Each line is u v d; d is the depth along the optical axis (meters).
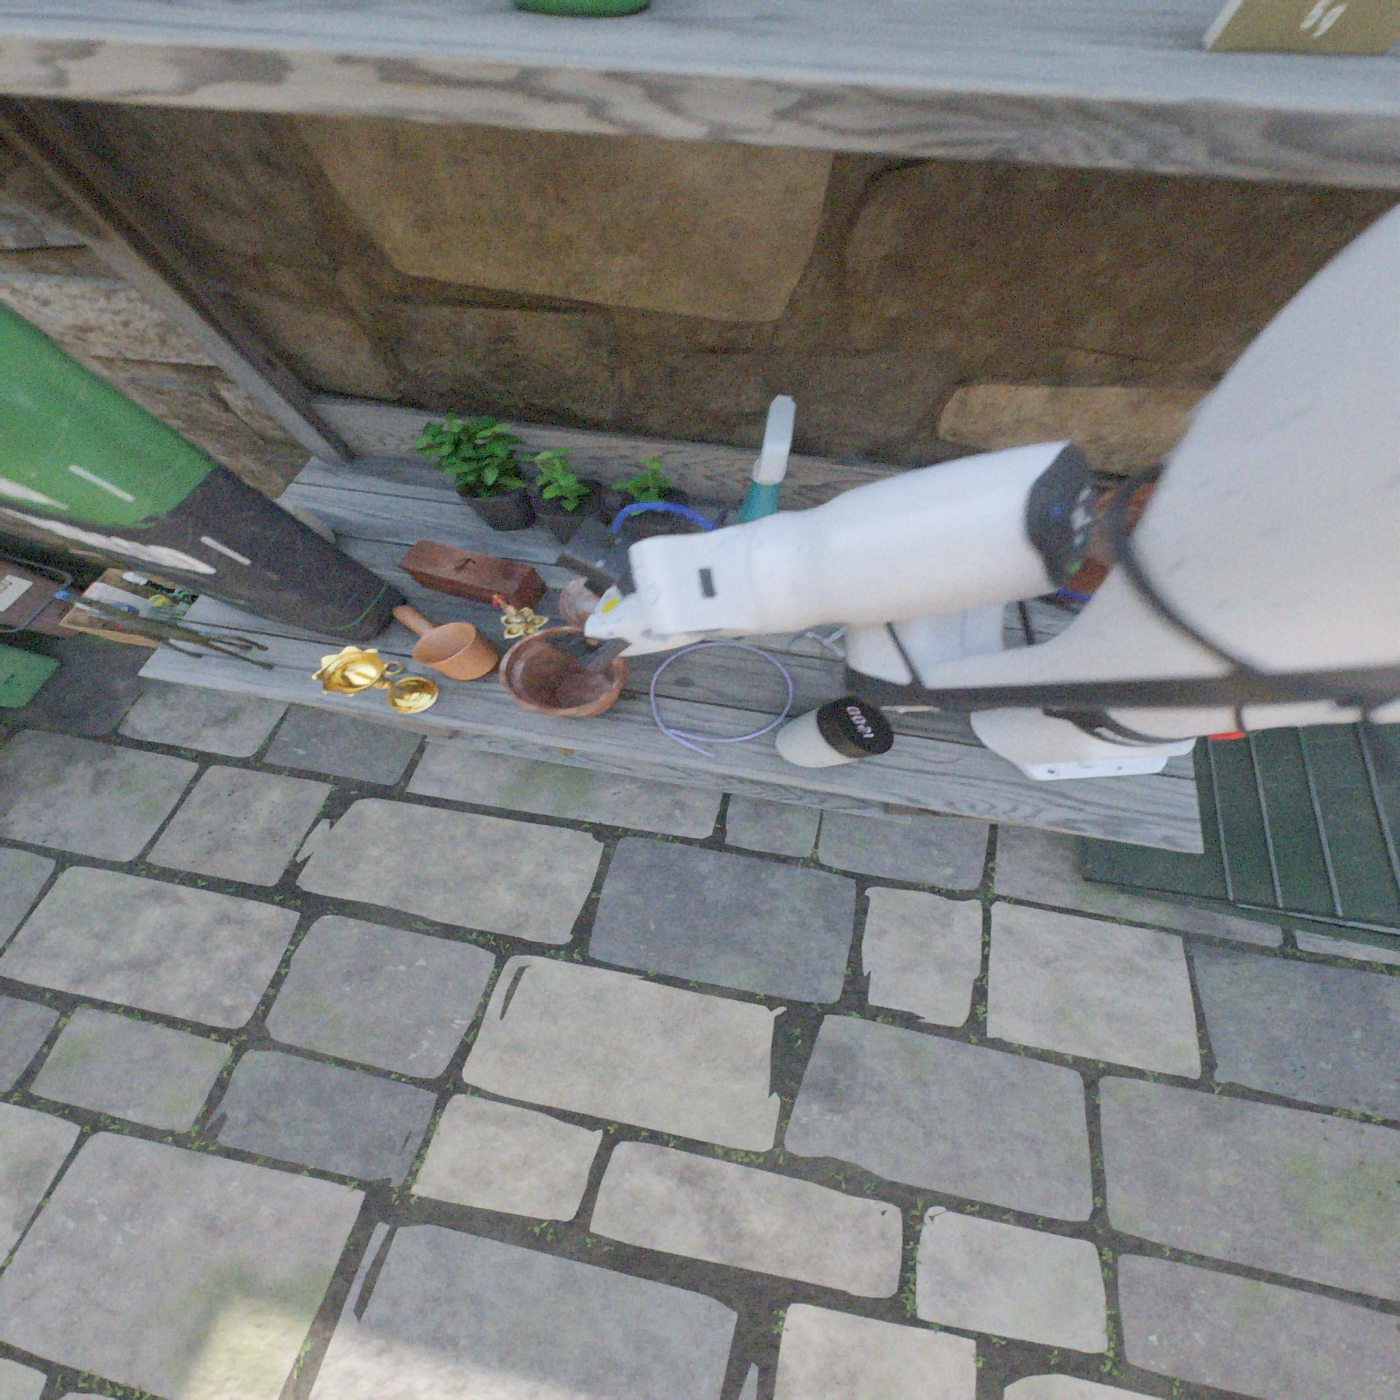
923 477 0.169
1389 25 0.176
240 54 0.203
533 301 0.437
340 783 1.324
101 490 0.289
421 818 1.284
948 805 0.471
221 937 1.177
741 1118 1.032
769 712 0.515
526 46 0.195
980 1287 0.928
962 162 0.299
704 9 0.209
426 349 0.499
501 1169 1.003
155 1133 1.032
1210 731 0.322
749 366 0.459
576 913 1.191
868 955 1.149
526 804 1.296
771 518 0.222
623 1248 0.955
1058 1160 1.000
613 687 0.410
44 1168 1.010
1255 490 0.083
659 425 0.558
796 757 0.471
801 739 0.453
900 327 0.405
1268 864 0.858
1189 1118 1.024
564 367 0.491
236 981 1.140
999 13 0.204
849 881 1.213
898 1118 1.029
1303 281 0.328
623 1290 0.931
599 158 0.326
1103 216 0.312
